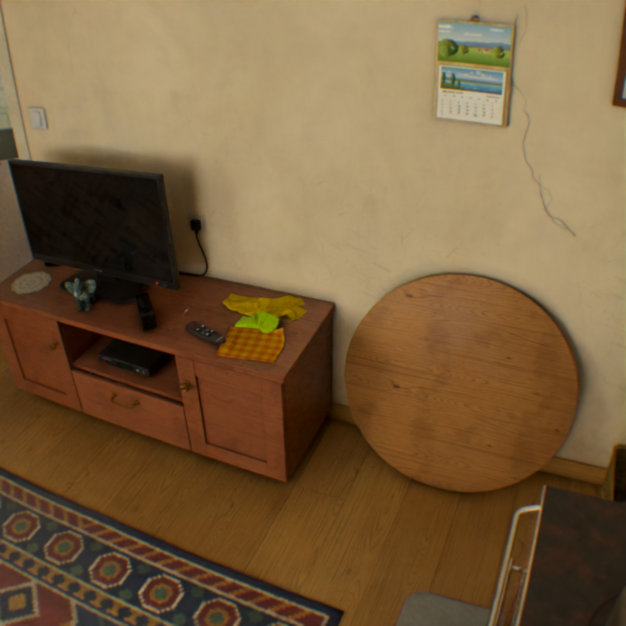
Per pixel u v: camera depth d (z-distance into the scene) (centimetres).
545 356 192.0
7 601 188.8
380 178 196.4
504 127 169.7
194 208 235.2
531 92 162.5
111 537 211.5
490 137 174.2
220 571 198.1
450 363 207.0
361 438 246.8
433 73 172.3
